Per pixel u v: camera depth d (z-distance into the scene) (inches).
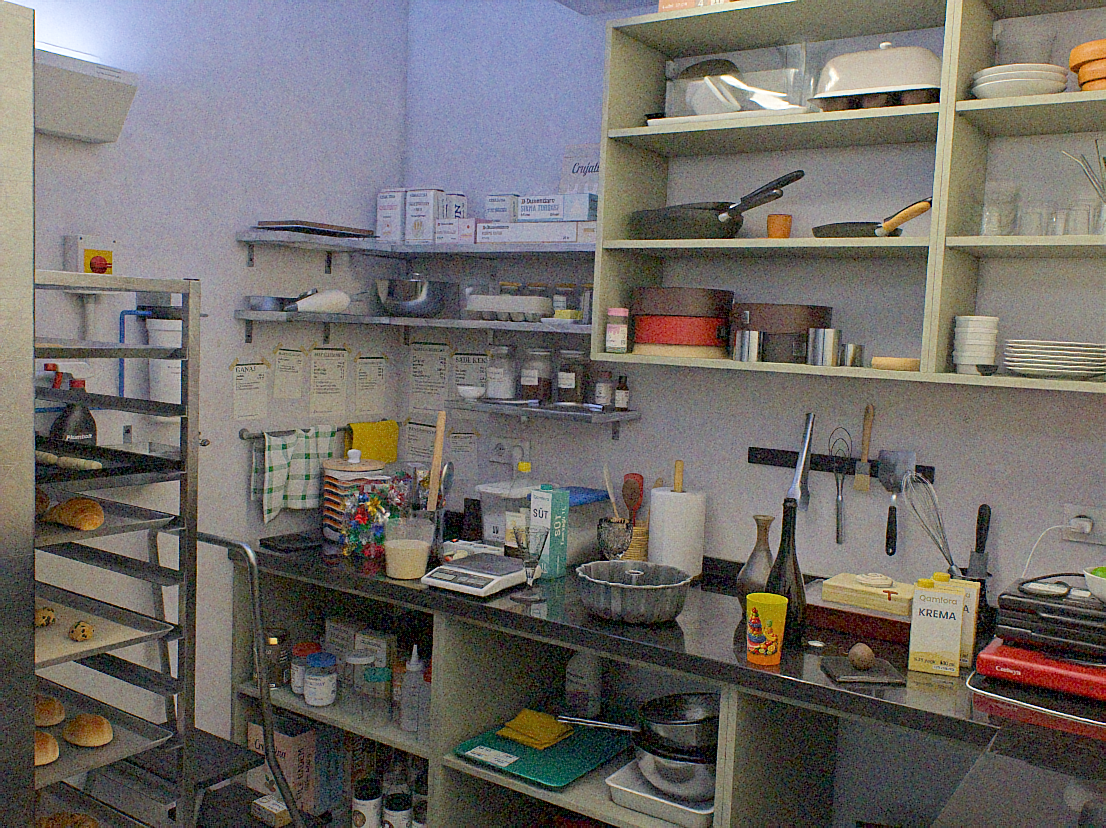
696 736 88.29
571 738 104.02
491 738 102.66
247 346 113.49
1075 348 78.90
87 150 96.39
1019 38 90.29
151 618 79.07
